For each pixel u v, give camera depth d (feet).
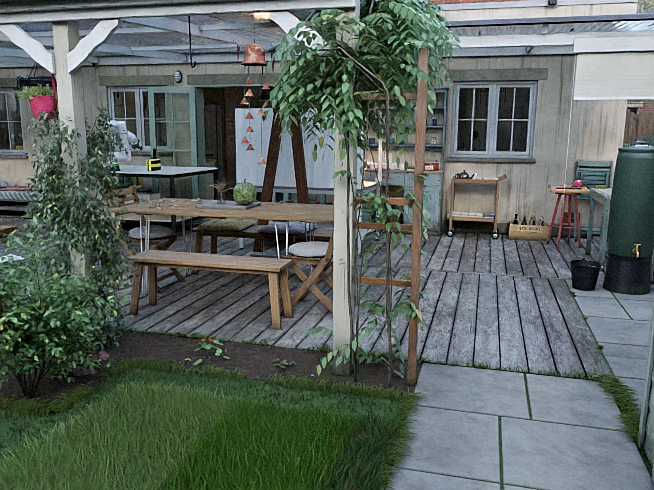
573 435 9.025
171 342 12.891
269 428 8.743
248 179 22.369
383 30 10.715
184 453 8.040
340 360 10.689
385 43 10.836
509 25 17.665
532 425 9.324
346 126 9.723
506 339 13.228
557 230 26.396
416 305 10.500
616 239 17.055
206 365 11.640
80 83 11.805
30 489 7.181
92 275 12.010
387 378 11.095
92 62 30.176
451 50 13.630
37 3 11.083
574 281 17.541
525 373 11.378
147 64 30.091
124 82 30.587
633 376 11.255
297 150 20.625
